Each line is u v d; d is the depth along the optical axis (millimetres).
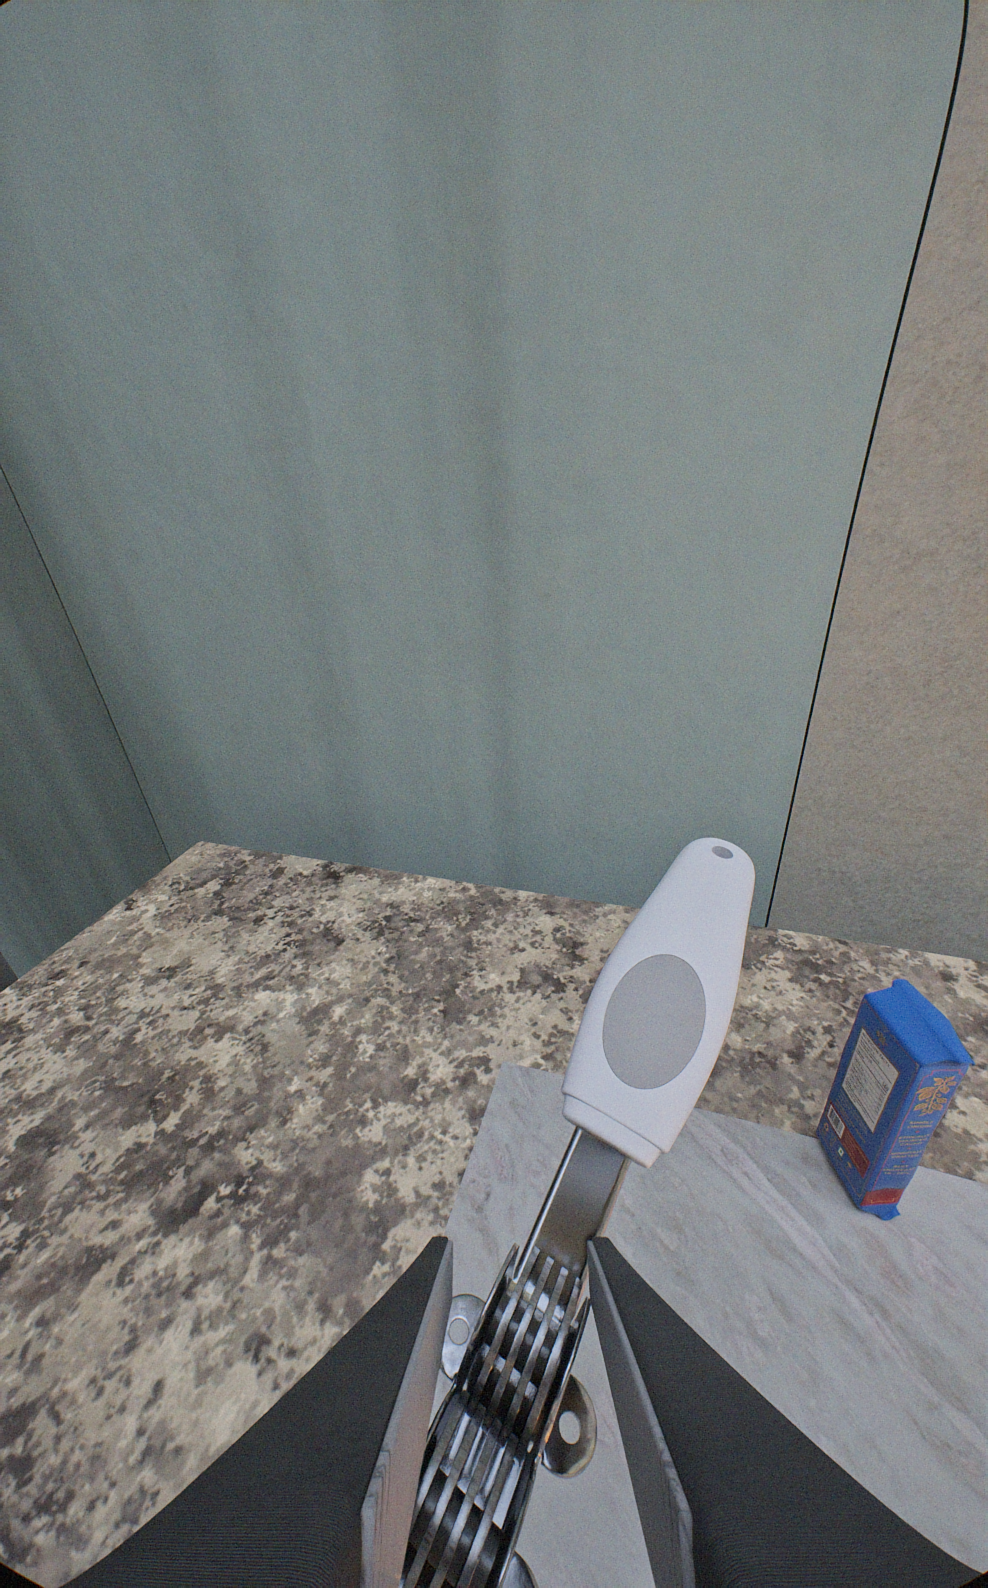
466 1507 87
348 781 599
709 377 352
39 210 427
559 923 457
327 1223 285
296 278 396
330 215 373
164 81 369
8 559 596
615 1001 162
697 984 163
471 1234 277
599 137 320
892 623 384
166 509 511
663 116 310
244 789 653
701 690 444
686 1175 293
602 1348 105
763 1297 252
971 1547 194
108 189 407
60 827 804
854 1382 230
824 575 383
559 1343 103
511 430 398
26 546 581
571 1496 209
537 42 312
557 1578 195
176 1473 221
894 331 320
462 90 329
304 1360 244
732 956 170
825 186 304
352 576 487
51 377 486
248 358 429
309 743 591
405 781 576
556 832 549
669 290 340
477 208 349
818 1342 239
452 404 402
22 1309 267
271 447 456
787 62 289
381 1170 305
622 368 363
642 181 323
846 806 452
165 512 513
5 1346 257
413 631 495
